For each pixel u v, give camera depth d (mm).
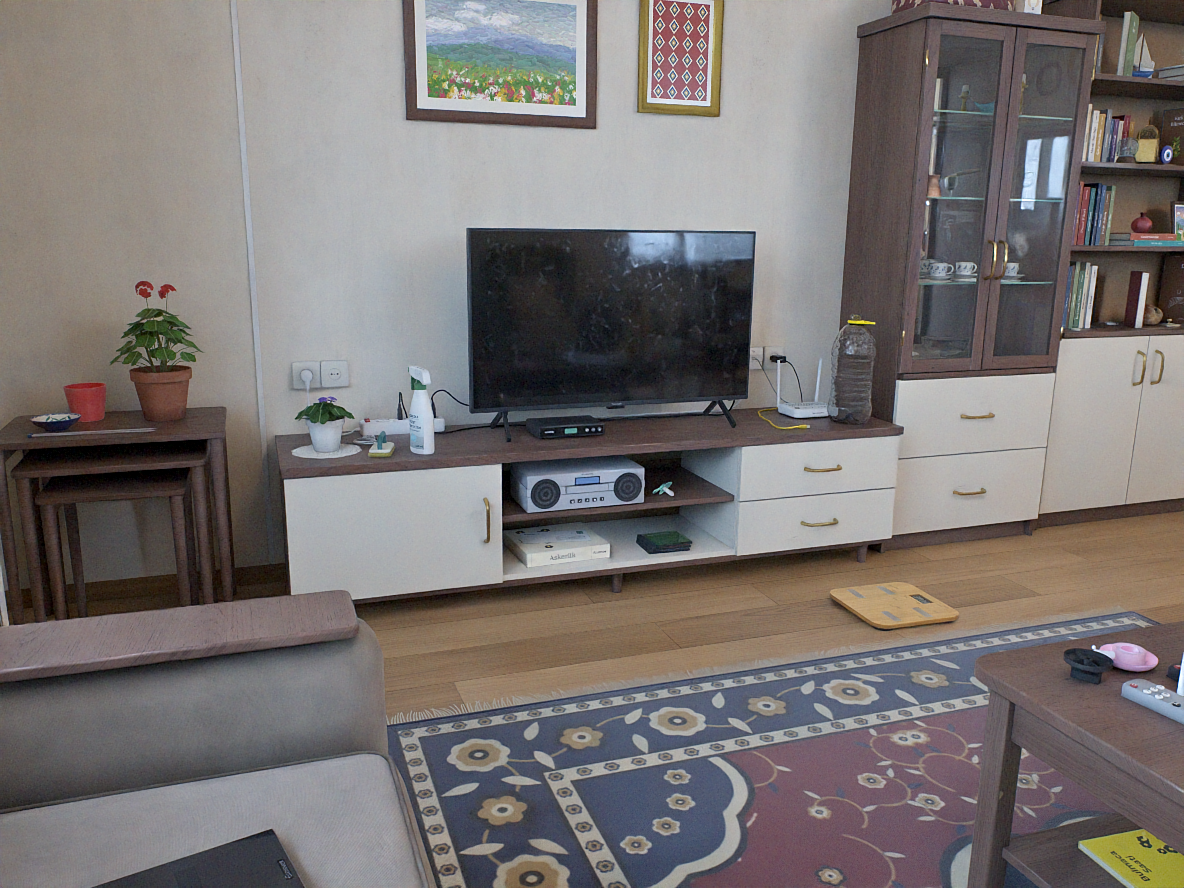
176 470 2683
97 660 1212
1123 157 3582
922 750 2138
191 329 2866
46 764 1224
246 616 1348
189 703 1267
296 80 2815
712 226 3366
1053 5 3493
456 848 1781
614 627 2790
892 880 1707
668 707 2318
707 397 3201
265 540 3078
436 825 1849
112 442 2444
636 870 1725
